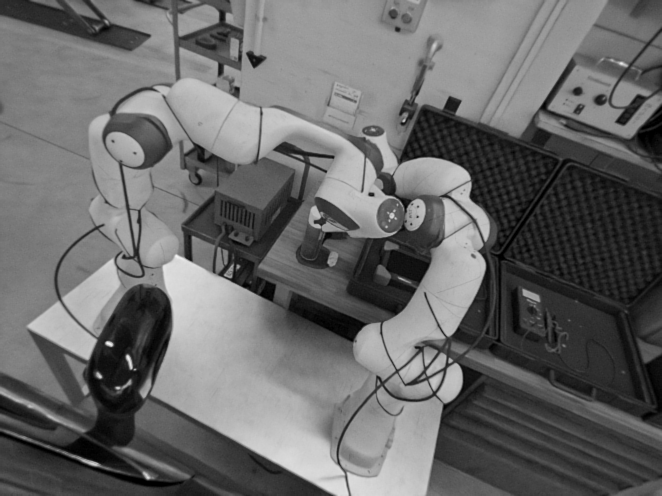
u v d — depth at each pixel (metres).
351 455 1.000
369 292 1.164
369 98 1.360
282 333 1.248
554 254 1.367
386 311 1.205
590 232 1.288
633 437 1.148
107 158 0.766
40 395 0.829
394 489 1.008
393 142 1.434
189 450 1.579
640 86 1.094
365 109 1.389
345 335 1.839
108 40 3.876
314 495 1.573
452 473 1.762
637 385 1.173
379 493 0.994
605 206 1.240
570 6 1.012
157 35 4.249
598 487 1.390
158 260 0.922
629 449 1.236
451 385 0.831
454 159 1.297
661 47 1.167
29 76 3.136
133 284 1.044
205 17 4.965
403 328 0.825
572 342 1.258
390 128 1.404
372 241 1.368
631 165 1.393
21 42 3.470
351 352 1.260
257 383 1.116
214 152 0.720
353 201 0.751
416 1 1.085
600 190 1.224
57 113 2.891
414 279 1.229
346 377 1.195
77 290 1.184
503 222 1.358
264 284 2.006
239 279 1.824
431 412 1.181
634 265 1.311
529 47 1.095
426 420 1.160
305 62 1.352
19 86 3.011
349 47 1.275
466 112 1.286
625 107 0.998
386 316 1.191
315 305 2.197
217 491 0.783
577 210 1.280
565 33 1.050
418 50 1.216
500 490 1.709
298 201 1.633
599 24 1.178
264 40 1.350
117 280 1.240
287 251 1.282
